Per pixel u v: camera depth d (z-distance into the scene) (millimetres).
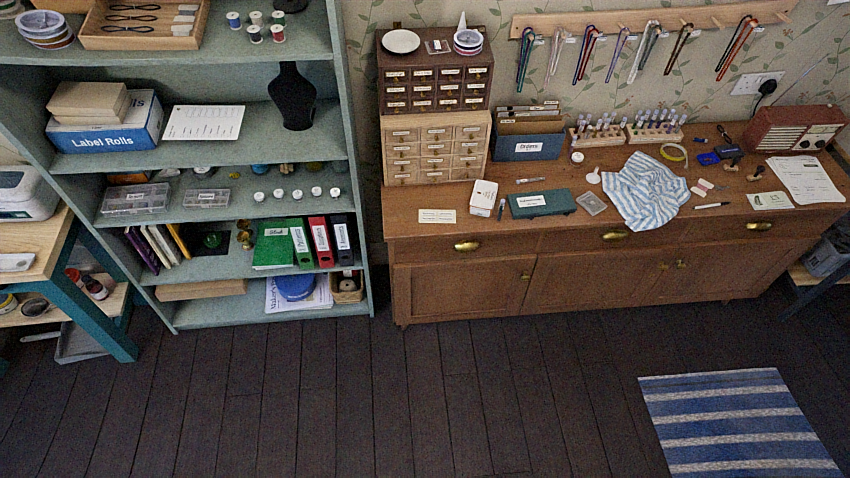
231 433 2127
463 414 2189
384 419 2170
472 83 1594
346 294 2284
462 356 2337
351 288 2341
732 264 2118
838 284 2609
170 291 2119
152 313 2426
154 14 1390
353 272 2417
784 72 1917
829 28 1809
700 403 2240
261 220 2221
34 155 1503
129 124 1545
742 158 1963
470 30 1575
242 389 2231
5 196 1683
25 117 1487
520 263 1942
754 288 2287
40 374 2258
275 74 1678
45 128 1558
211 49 1322
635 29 1694
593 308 2290
